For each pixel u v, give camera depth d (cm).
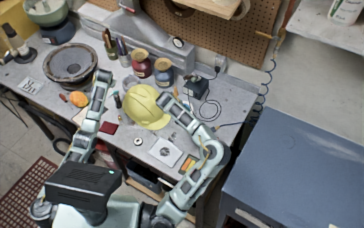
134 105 156.8
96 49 201.1
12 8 194.2
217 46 165.2
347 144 152.2
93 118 138.1
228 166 247.2
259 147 152.7
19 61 195.8
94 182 90.4
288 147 152.3
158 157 154.7
